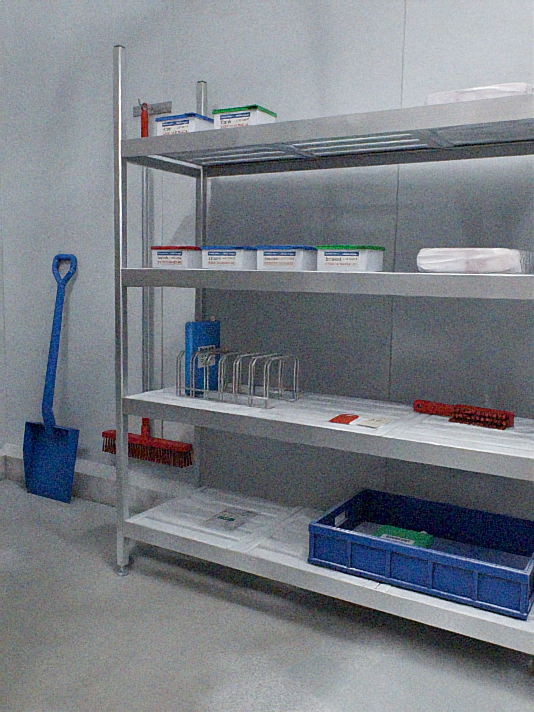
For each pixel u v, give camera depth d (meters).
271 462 2.547
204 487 2.587
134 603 2.076
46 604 2.059
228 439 2.641
